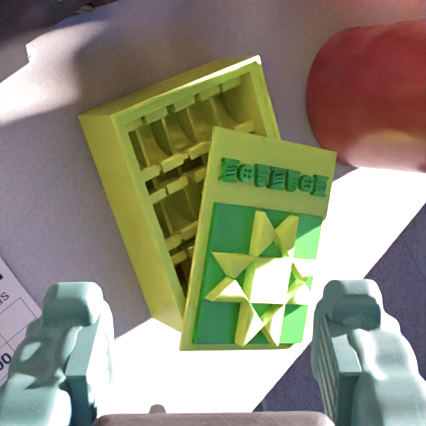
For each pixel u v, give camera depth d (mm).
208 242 310
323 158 343
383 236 430
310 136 385
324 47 376
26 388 154
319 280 404
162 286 312
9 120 290
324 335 178
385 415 145
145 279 326
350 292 181
